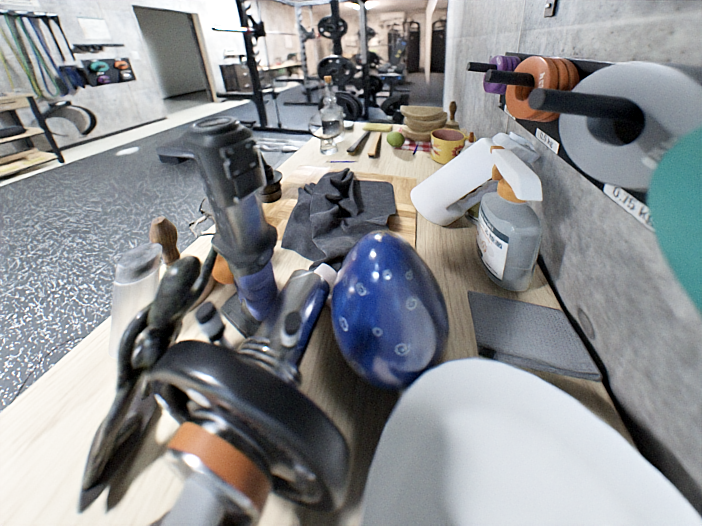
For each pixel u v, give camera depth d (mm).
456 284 310
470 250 360
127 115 2775
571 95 177
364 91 2774
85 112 2425
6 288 937
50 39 2186
